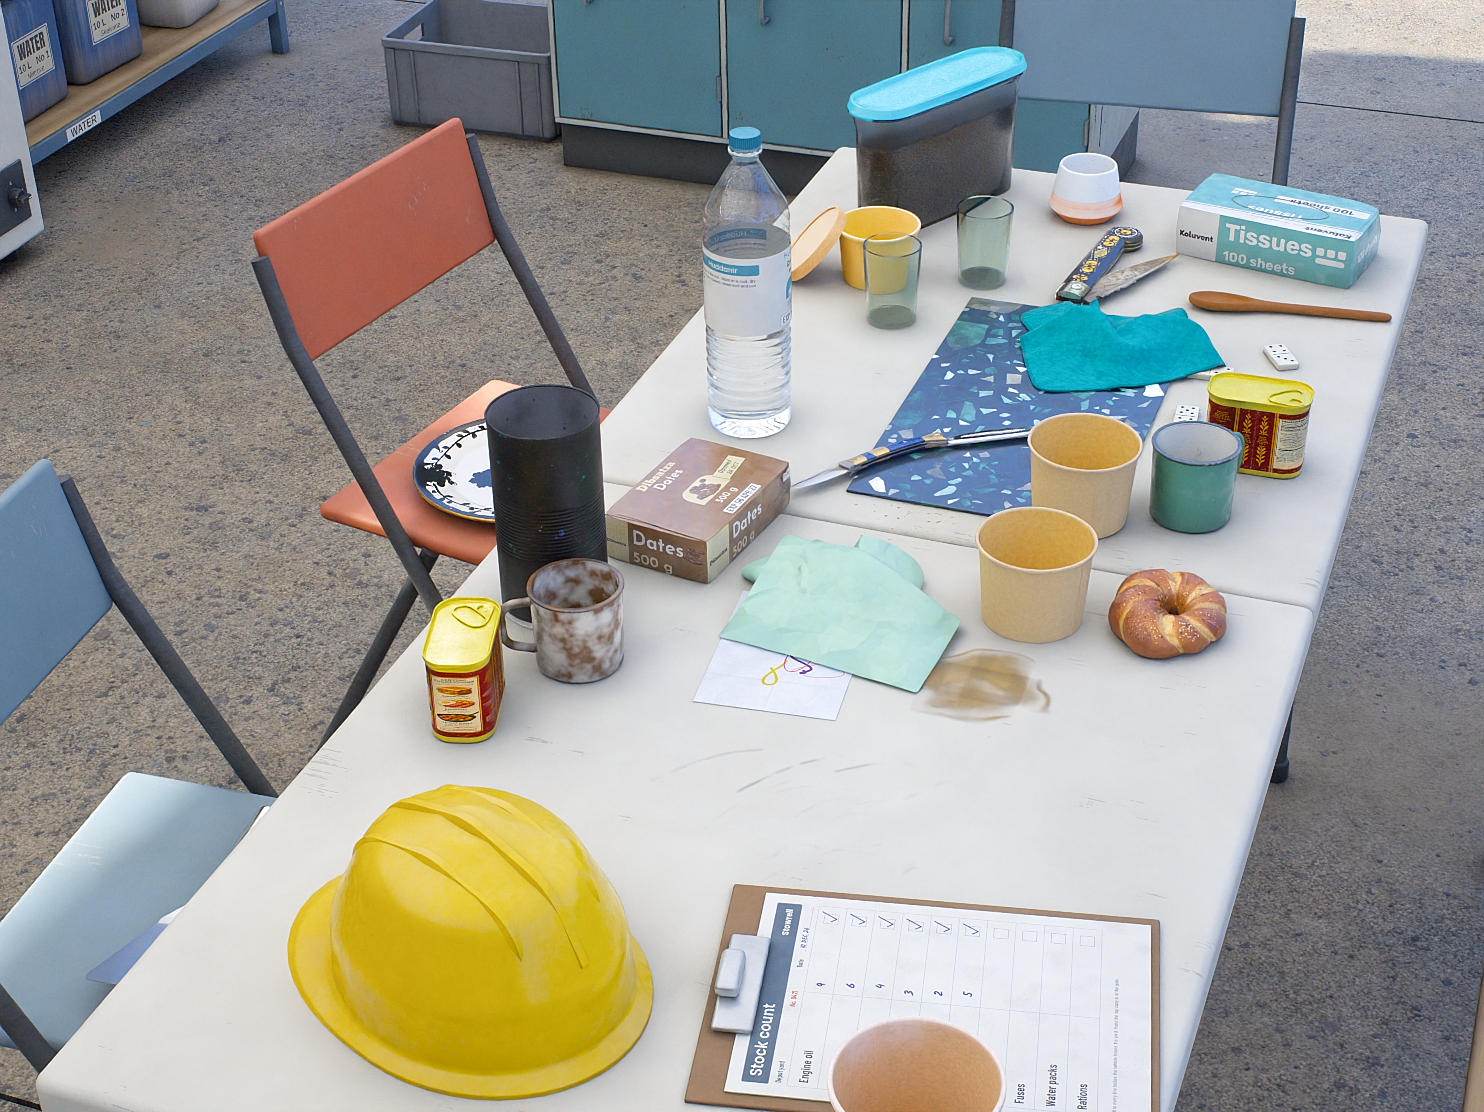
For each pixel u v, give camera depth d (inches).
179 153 196.68
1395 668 129.86
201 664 132.24
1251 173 189.09
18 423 156.83
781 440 93.64
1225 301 102.90
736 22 179.42
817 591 82.11
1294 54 128.68
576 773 75.29
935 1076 59.74
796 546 84.11
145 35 205.58
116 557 142.15
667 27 181.75
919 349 100.18
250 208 186.64
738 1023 64.74
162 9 205.88
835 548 83.40
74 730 127.08
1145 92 131.43
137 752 125.29
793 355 99.91
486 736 76.77
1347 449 92.22
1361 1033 105.65
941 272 106.66
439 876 62.85
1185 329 98.44
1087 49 131.45
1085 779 74.55
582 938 63.15
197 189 190.09
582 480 79.59
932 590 84.09
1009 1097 62.51
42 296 173.51
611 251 178.50
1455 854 116.18
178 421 156.68
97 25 194.55
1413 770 122.00
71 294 173.71
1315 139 194.92
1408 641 132.08
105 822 90.92
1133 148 190.26
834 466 91.79
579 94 187.65
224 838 89.95
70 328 168.88
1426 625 133.41
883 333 101.53
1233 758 75.35
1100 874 70.58
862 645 80.22
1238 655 80.28
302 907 69.91
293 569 140.63
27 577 85.13
